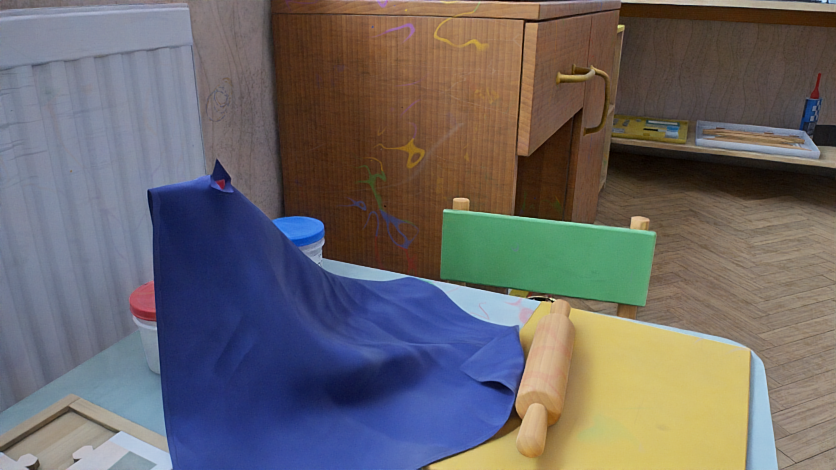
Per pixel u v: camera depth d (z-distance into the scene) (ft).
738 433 1.443
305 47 3.074
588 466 1.346
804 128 8.589
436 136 2.952
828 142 8.079
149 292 1.687
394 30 2.852
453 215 2.659
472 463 1.356
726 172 9.203
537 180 4.327
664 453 1.383
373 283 1.994
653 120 9.227
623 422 1.486
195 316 1.431
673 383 1.635
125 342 1.842
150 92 2.127
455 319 1.964
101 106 1.954
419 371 1.666
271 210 3.461
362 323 1.807
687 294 5.452
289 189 3.424
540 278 2.628
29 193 1.787
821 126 8.012
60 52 1.782
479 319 1.968
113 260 2.106
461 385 1.647
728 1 7.059
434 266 3.210
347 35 2.958
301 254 1.649
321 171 3.294
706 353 1.771
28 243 1.792
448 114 2.888
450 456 1.376
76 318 1.992
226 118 2.993
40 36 1.715
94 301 2.055
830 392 4.086
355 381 1.529
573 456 1.376
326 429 1.482
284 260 1.550
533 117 2.777
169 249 1.373
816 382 4.196
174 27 2.171
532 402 1.436
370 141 3.109
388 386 1.619
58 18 1.756
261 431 1.458
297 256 1.617
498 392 1.592
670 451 1.389
